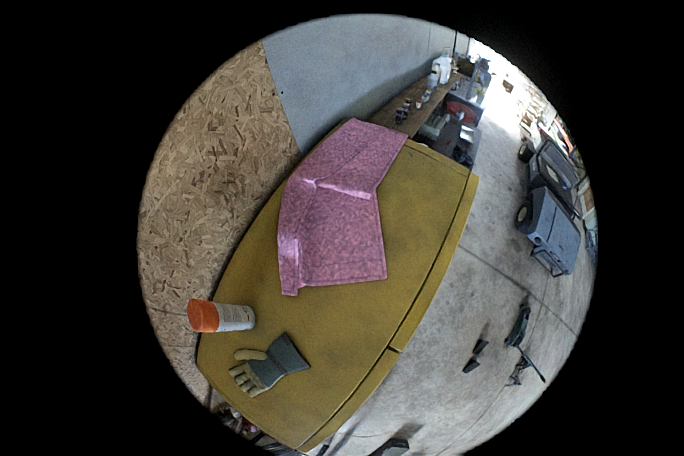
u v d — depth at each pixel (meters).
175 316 0.267
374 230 0.463
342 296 0.424
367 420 1.541
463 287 2.011
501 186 2.414
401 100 0.825
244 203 0.436
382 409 1.598
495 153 2.631
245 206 0.445
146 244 0.147
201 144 0.216
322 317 0.410
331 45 0.286
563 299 1.799
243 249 0.461
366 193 0.473
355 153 0.530
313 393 0.350
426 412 1.544
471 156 1.465
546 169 1.662
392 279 0.433
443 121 1.395
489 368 1.668
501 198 2.349
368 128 0.564
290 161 0.520
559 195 1.645
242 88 0.212
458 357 1.766
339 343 0.392
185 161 0.197
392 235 0.463
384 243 0.458
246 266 0.447
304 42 0.217
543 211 1.497
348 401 0.348
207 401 0.368
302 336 0.397
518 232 2.189
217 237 0.389
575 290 1.792
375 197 0.489
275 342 0.384
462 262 2.096
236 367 0.351
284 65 0.248
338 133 0.553
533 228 1.612
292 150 0.499
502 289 1.973
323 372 0.370
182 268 0.288
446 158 0.534
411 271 0.437
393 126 0.749
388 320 0.406
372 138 0.548
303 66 0.296
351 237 0.459
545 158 1.811
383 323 0.405
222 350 0.371
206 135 0.215
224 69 0.121
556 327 1.665
